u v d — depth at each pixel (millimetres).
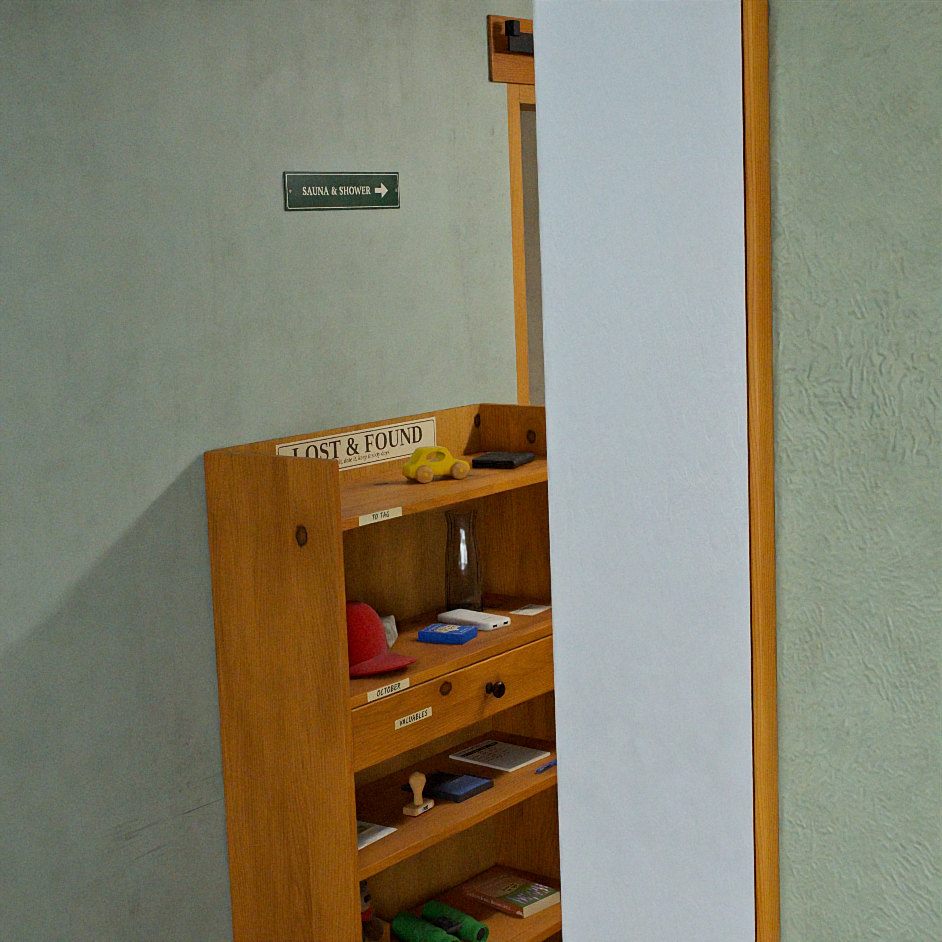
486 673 3088
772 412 1747
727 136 1709
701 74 1717
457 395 3458
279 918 2935
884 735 1728
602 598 1879
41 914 2676
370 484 3116
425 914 3299
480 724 3565
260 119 2965
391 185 3251
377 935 3107
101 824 2765
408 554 3341
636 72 1763
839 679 1750
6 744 2604
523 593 3498
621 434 1835
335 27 3106
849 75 1655
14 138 2553
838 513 1725
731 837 1819
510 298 3586
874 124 1646
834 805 1774
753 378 1733
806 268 1710
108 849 2780
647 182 1772
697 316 1758
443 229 3392
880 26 1628
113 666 2767
